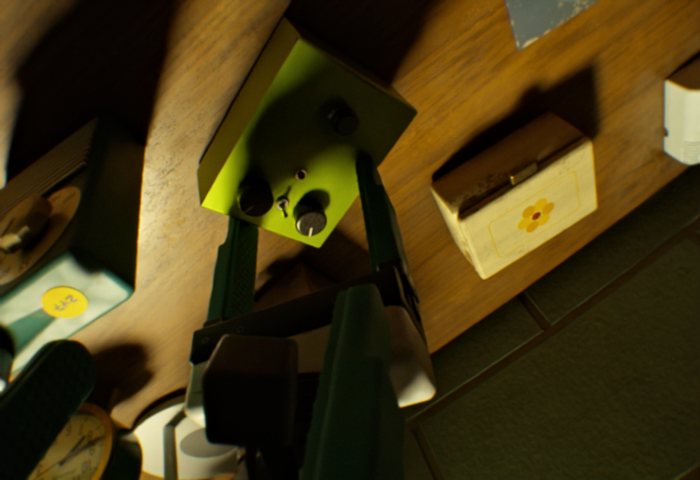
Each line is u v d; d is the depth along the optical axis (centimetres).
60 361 15.6
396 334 18.2
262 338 13.2
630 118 42.5
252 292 27.9
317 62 24.6
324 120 26.9
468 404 53.2
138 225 22.8
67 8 23.1
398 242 23.9
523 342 53.6
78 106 26.5
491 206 34.4
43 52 24.0
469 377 55.0
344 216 38.7
